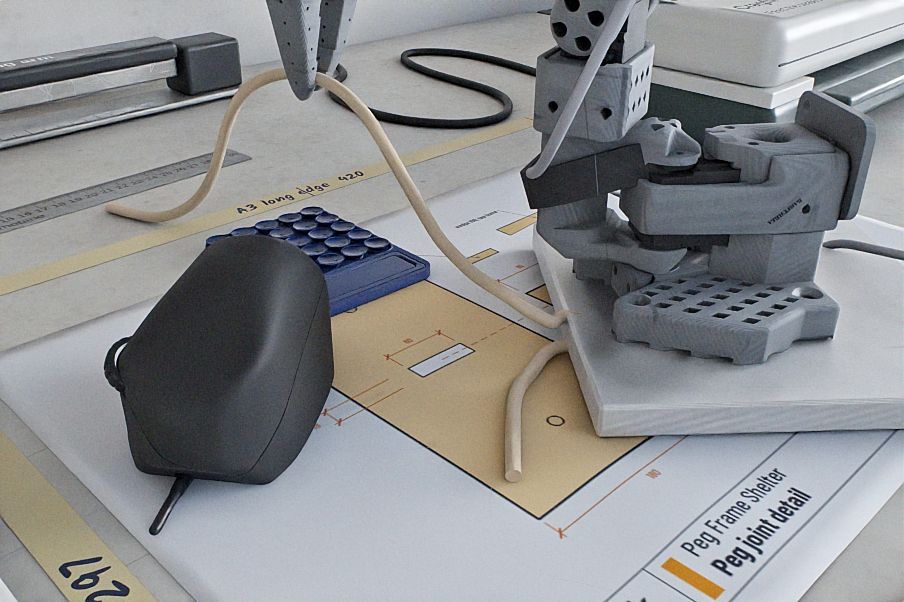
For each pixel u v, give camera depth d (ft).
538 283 1.427
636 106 1.165
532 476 1.007
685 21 1.900
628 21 1.079
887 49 2.288
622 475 1.007
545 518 0.948
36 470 1.012
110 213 1.667
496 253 1.524
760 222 1.161
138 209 1.685
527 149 2.005
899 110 2.295
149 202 1.716
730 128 1.214
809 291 1.197
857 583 0.873
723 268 1.220
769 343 1.119
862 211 1.701
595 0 1.018
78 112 2.150
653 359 1.135
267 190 1.775
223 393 0.906
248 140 2.047
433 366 1.206
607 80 1.082
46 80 2.005
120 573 0.876
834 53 1.955
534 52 2.831
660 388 1.078
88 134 2.077
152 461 0.949
